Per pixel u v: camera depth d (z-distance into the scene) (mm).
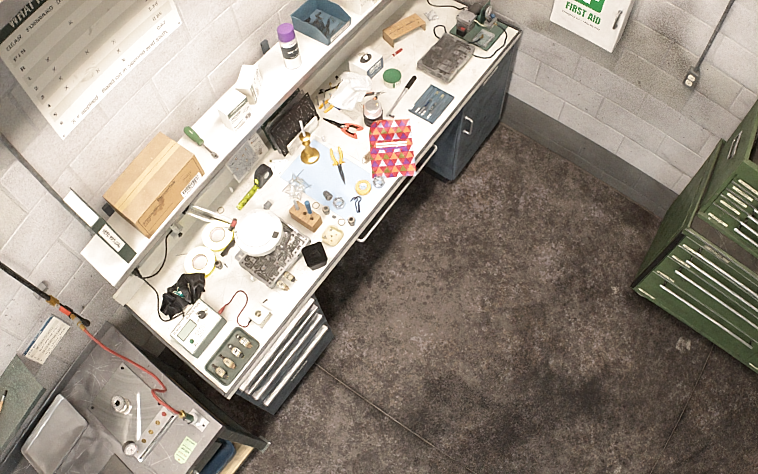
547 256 3327
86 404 2146
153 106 1880
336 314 3228
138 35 1623
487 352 3104
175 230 2311
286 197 2501
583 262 3302
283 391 2797
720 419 2841
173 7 1682
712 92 2388
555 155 3616
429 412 2979
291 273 2352
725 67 2218
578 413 2932
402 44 2853
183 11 1739
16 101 1340
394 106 2665
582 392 2980
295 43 2056
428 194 3525
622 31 2456
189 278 2311
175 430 2105
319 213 2462
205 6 1814
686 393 2929
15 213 1539
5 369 1788
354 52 2840
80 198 1648
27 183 1530
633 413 2908
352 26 2254
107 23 1482
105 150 1783
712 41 2134
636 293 3204
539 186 3524
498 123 3731
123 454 2058
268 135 2512
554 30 2788
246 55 2173
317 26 2260
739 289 2387
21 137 1421
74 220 1815
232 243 2395
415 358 3107
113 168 1865
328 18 2277
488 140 3677
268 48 2241
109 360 2230
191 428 2109
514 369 3057
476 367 3072
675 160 2928
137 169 1852
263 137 2582
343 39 2233
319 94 2733
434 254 3359
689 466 2743
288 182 2531
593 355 3065
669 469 2750
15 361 1802
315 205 2479
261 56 2261
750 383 2912
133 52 1647
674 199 3179
